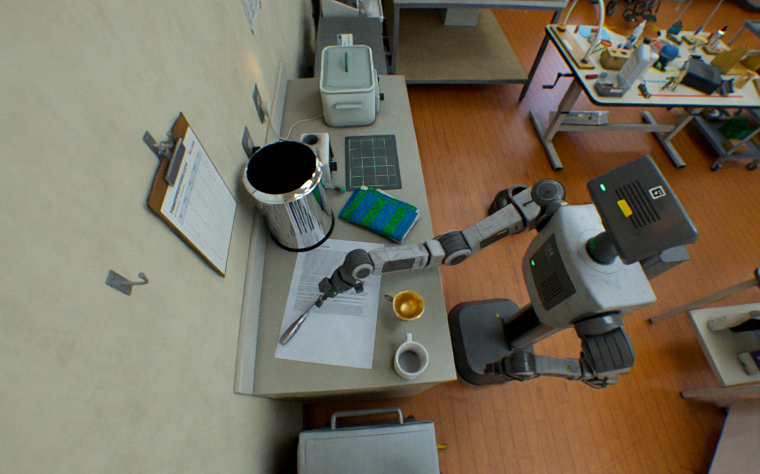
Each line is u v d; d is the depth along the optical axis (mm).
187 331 620
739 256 2178
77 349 367
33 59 325
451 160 2534
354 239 1142
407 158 1332
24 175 314
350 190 1242
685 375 1772
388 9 3273
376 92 1372
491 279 2054
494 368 989
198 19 708
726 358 1533
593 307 726
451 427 1640
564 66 3253
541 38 3516
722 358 1533
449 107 2847
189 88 668
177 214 585
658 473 1532
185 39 652
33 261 320
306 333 979
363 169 1294
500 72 2764
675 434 1620
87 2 397
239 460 800
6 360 286
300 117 1442
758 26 2196
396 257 901
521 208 937
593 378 954
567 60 2016
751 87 1969
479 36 3054
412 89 2959
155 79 548
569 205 885
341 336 978
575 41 2097
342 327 992
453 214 2287
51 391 329
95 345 395
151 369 502
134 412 453
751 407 1474
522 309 1439
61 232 356
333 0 2006
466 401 1703
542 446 1597
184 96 647
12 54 302
